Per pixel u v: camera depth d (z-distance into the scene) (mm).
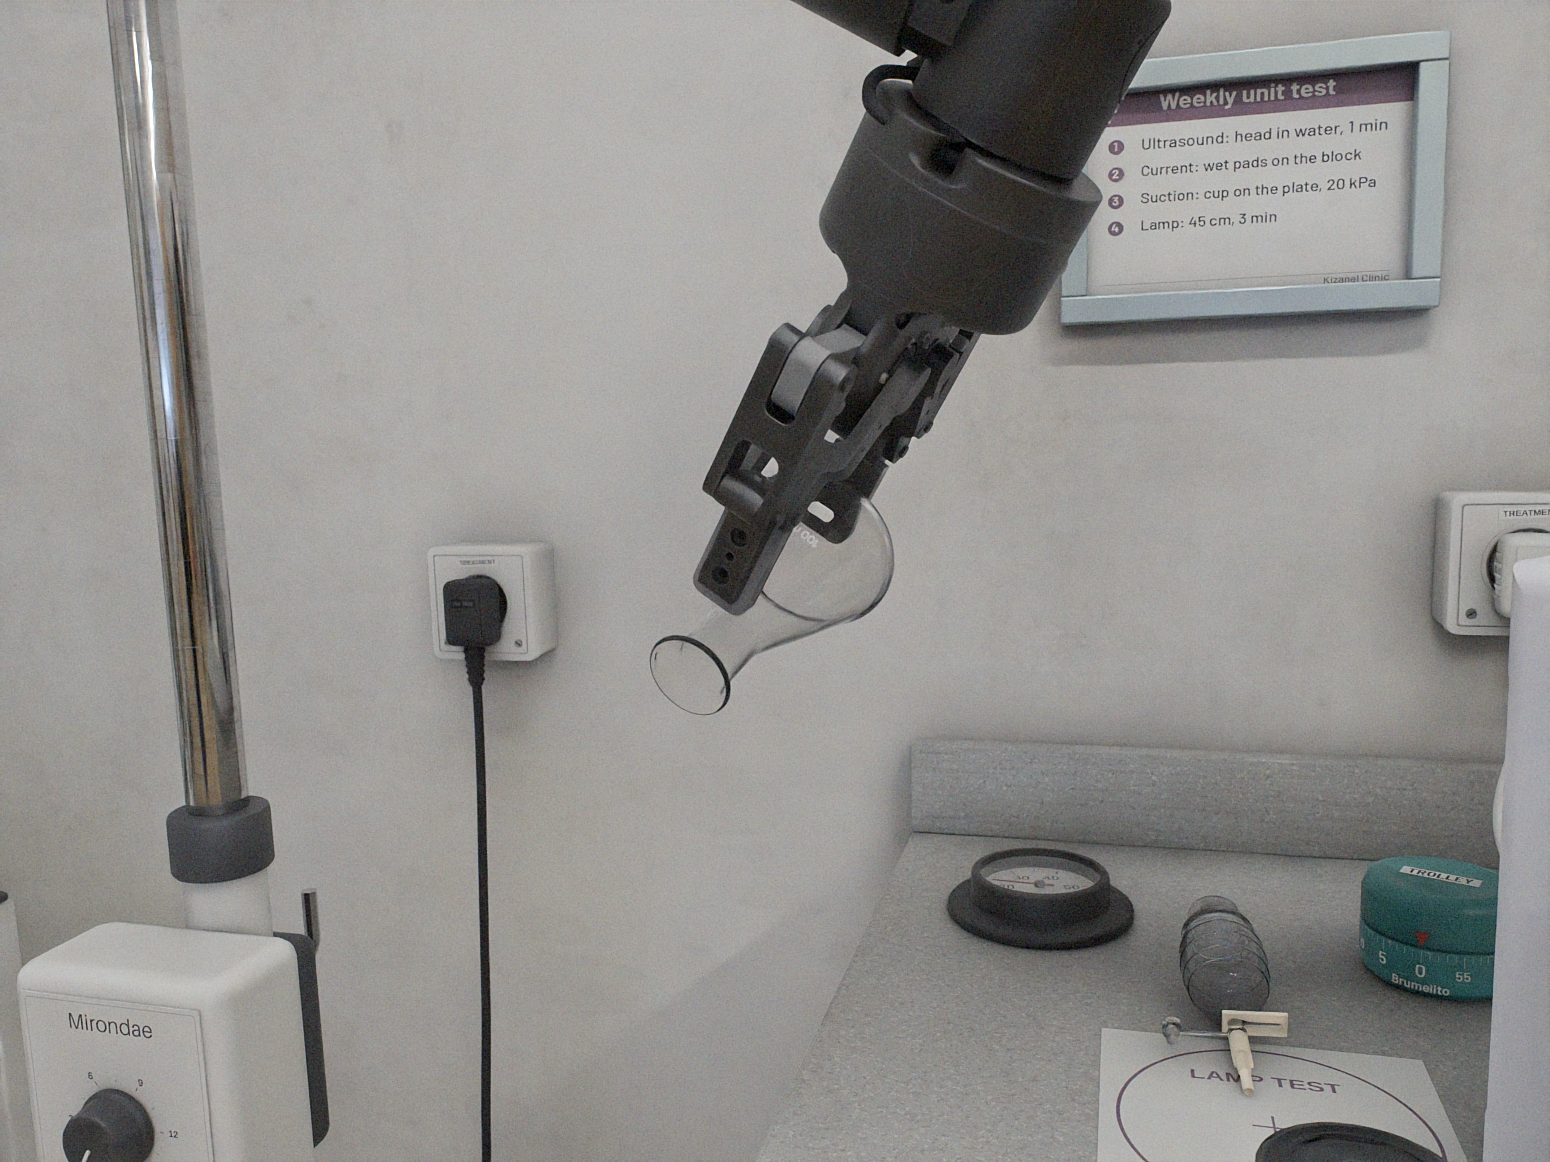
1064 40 328
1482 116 700
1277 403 749
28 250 977
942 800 808
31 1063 541
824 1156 467
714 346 838
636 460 865
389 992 984
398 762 952
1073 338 776
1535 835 390
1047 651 807
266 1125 541
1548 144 693
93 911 1054
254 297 928
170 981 522
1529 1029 398
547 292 865
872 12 343
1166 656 788
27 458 1006
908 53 778
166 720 1005
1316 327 738
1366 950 598
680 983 914
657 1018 923
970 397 798
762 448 360
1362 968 606
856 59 787
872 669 841
